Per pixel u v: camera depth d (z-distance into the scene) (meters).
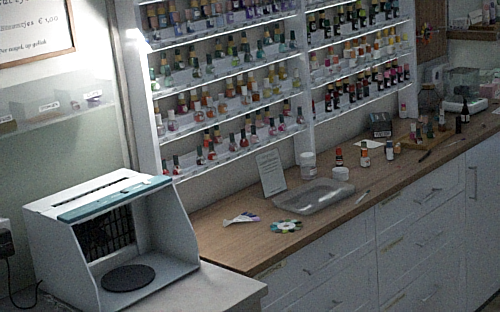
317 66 2.772
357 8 2.923
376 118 3.039
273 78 2.568
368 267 2.501
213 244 2.201
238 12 2.425
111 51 2.152
